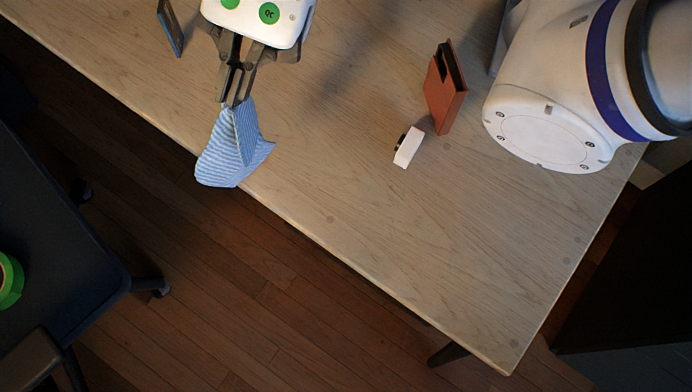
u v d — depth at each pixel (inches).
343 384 63.69
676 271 45.49
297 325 65.08
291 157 38.65
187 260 66.67
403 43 40.39
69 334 47.40
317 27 40.68
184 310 65.47
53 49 40.53
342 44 40.39
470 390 63.47
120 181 68.71
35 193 49.66
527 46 28.85
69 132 70.07
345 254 37.26
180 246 67.02
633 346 44.70
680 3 23.46
